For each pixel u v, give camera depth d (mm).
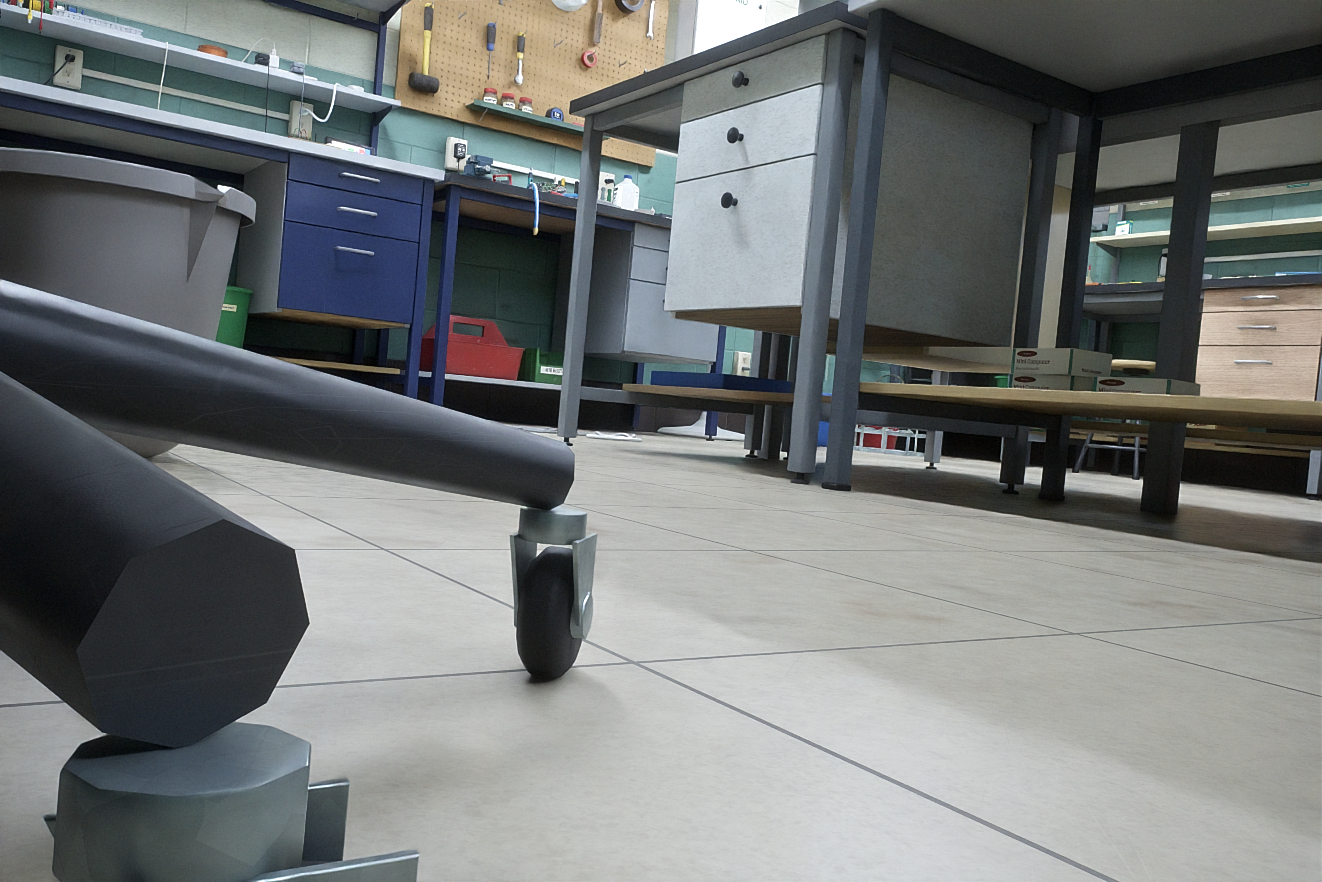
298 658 412
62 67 3298
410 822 267
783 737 367
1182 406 1322
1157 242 4803
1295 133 2192
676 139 2649
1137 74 1944
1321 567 1183
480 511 977
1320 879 285
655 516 1075
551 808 284
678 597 622
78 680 109
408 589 572
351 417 345
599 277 4104
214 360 323
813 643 527
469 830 266
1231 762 387
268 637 123
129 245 1076
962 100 2049
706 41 4593
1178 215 1972
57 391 299
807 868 261
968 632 595
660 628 530
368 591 557
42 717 320
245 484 1027
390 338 4085
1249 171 2508
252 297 3506
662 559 773
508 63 4231
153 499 119
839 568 811
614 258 4022
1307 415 1204
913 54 1811
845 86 1836
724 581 697
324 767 300
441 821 269
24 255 1057
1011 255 2161
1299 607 830
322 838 136
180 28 3608
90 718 111
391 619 495
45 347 295
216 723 120
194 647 116
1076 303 2073
